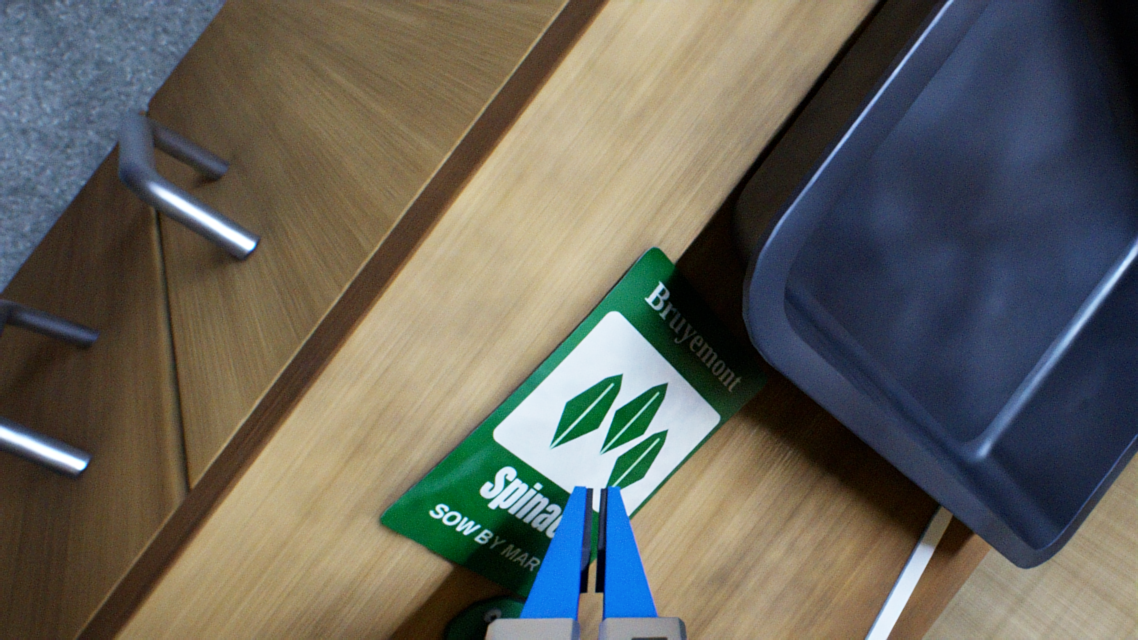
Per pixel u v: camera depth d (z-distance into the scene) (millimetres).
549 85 204
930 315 330
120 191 541
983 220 323
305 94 356
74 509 277
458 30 269
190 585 206
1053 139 326
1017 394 397
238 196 343
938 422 368
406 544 238
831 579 381
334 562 227
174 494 230
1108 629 453
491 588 264
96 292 430
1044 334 388
